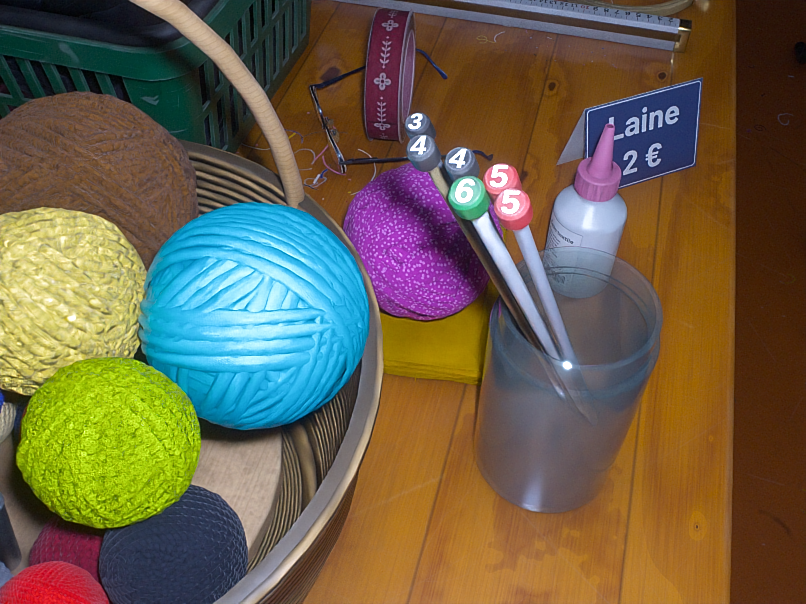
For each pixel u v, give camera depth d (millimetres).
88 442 283
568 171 666
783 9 2251
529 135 695
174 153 396
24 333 304
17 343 305
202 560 314
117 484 287
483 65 760
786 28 2189
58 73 613
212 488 426
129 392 294
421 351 530
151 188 379
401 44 609
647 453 500
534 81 745
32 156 362
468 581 449
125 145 375
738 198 1758
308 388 322
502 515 474
